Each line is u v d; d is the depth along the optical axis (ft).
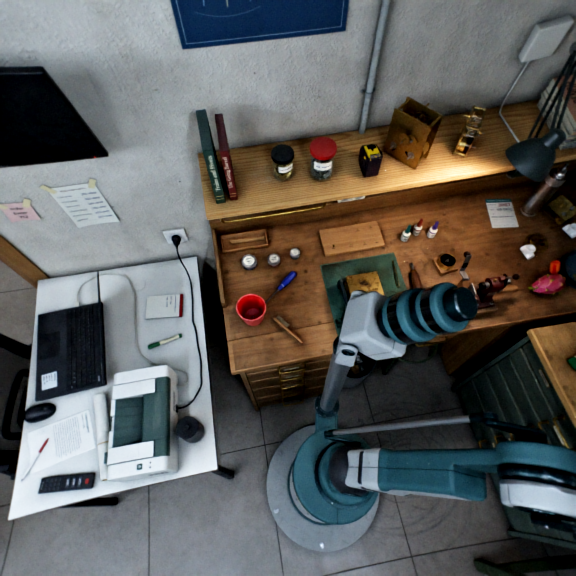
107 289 6.042
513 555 6.734
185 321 5.816
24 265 5.766
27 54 3.482
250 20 3.497
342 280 5.273
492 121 4.744
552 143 3.511
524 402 5.654
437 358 8.082
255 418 7.597
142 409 4.912
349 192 4.337
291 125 4.497
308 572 6.610
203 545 6.769
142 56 3.603
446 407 7.680
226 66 3.800
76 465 5.028
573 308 5.308
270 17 3.506
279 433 7.482
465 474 2.932
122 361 5.571
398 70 4.174
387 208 6.009
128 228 5.499
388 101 4.473
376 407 7.676
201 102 4.066
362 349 2.600
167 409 4.809
